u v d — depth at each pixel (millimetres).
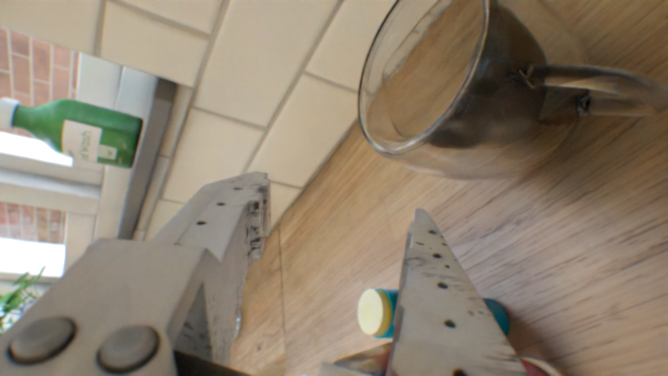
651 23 177
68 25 287
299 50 325
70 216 752
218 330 71
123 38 300
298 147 417
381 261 313
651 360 151
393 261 300
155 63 320
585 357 171
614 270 168
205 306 62
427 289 72
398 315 69
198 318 64
